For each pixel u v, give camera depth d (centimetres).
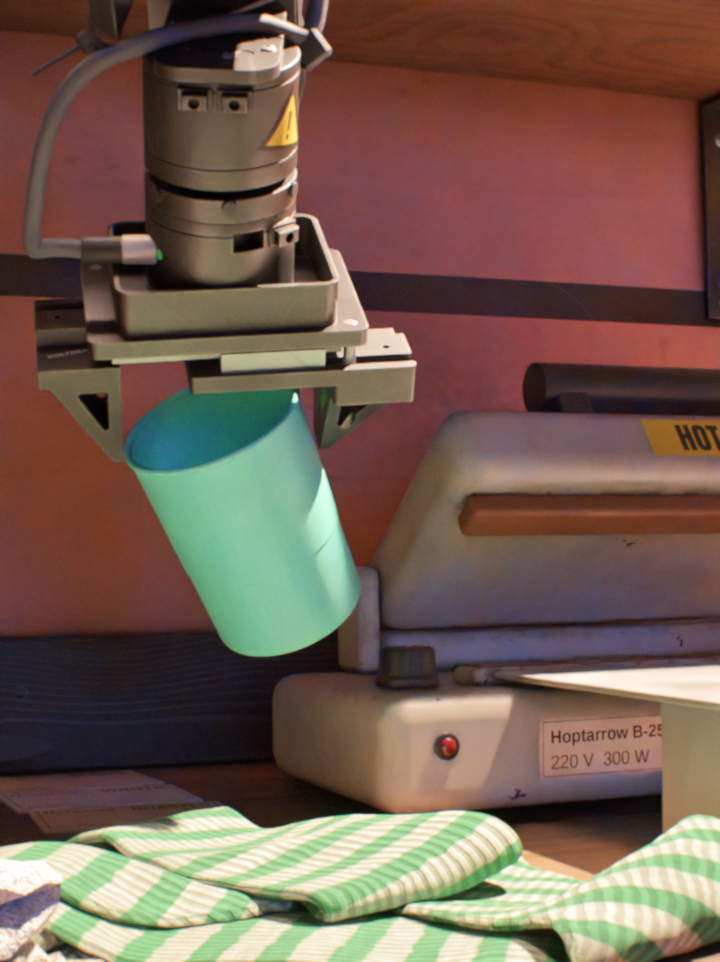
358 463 98.7
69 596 92.0
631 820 71.5
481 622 85.5
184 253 60.2
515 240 103.3
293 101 58.6
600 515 77.4
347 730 73.1
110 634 92.2
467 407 101.5
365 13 89.9
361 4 88.4
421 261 100.9
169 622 94.1
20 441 91.4
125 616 93.1
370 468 99.0
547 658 85.9
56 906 39.8
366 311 99.4
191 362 62.9
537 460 76.0
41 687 89.6
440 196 101.5
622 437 78.4
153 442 68.4
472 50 96.9
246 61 56.3
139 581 93.5
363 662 82.0
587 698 72.7
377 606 82.4
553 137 104.7
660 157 107.5
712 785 58.0
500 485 75.7
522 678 71.4
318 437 68.1
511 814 73.9
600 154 105.9
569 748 71.9
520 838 67.6
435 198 101.4
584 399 80.7
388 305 99.9
